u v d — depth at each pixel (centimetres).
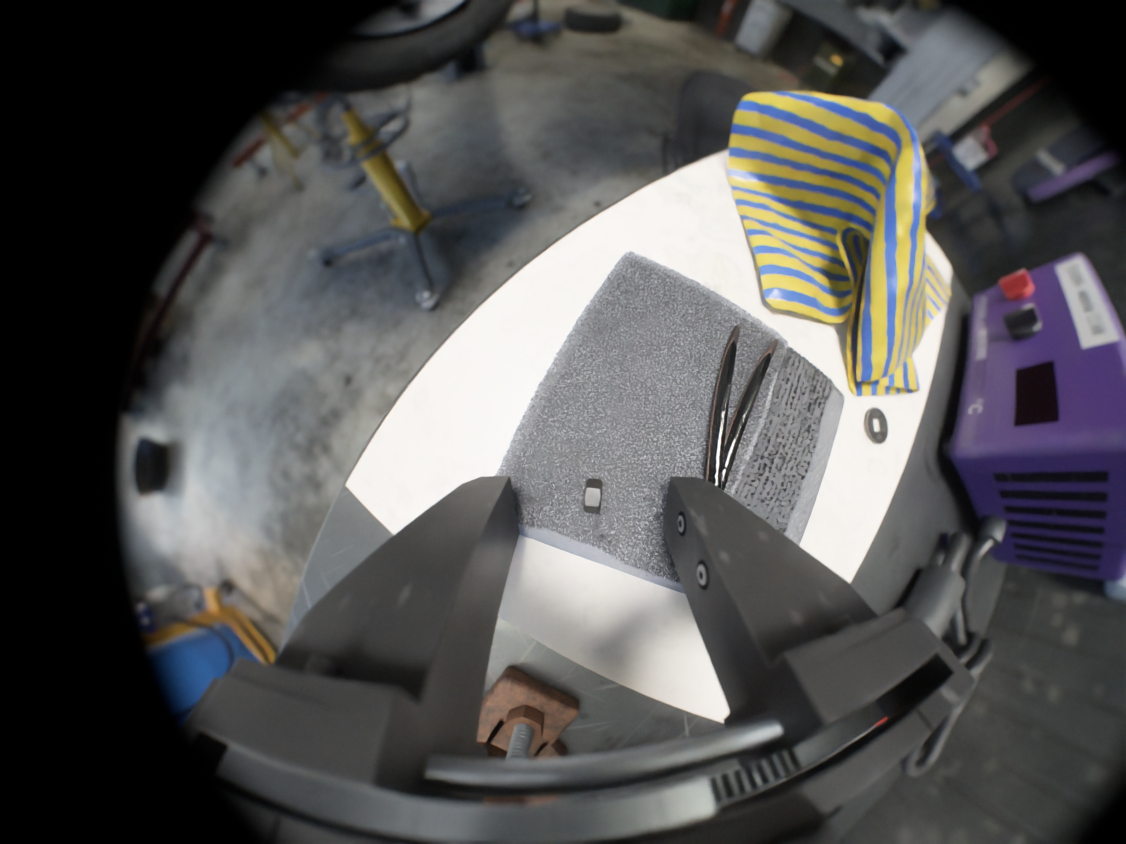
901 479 18.5
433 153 72.6
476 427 11.0
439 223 79.0
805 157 11.7
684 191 13.7
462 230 82.6
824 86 138.4
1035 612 21.8
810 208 15.7
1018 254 48.7
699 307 12.2
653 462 11.7
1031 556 16.9
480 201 75.5
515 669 11.1
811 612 5.3
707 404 12.3
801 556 7.0
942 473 20.6
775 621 5.0
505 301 11.2
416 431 10.2
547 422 10.7
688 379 12.1
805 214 16.0
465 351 10.7
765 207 14.8
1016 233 50.9
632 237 12.8
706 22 117.8
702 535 7.3
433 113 67.3
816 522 15.6
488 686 10.9
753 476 13.3
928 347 20.2
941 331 21.9
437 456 10.5
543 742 10.4
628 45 99.6
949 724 18.6
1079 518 10.4
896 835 16.2
